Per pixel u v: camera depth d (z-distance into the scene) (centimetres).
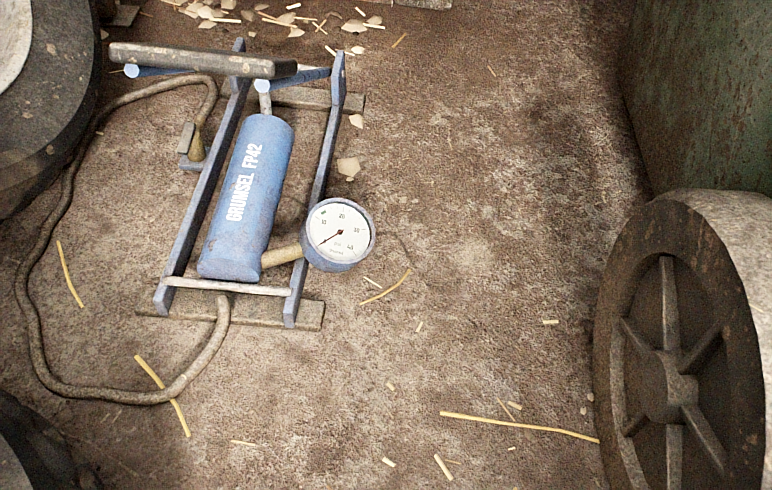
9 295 53.9
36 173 50.1
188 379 49.5
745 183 47.6
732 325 33.1
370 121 71.1
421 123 71.8
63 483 34.5
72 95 53.8
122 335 53.0
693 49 55.7
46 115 51.4
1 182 47.2
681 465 40.9
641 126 67.2
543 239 63.9
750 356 31.4
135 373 51.2
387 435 50.5
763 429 30.1
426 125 71.7
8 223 58.1
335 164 66.7
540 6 87.8
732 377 33.1
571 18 86.9
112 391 49.1
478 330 57.0
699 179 54.6
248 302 55.0
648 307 45.9
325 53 77.0
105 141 65.1
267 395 51.4
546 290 60.3
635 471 46.2
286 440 49.4
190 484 46.8
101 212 60.0
